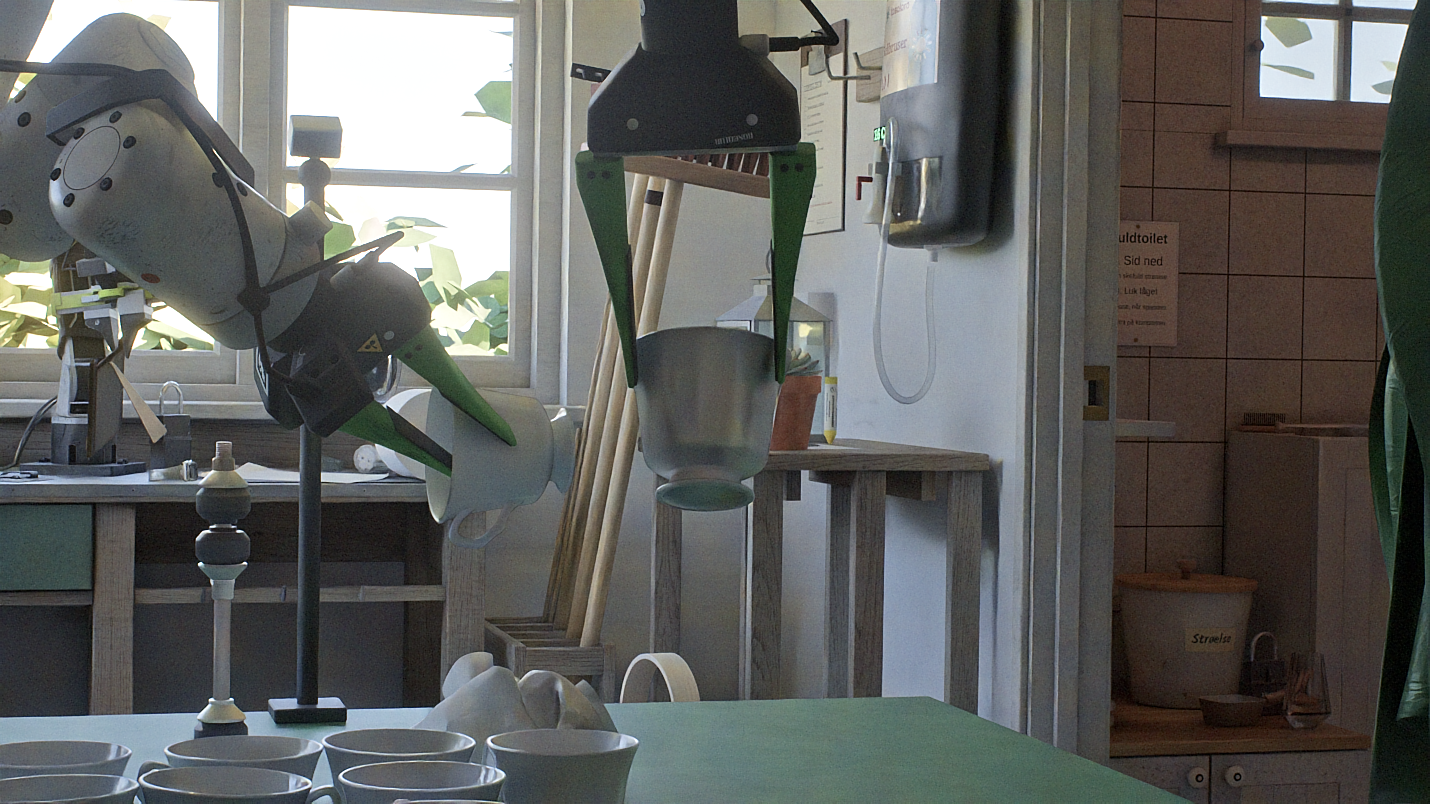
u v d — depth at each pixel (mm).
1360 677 3992
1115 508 4217
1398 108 1789
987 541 3093
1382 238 1785
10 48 1335
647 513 4000
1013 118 3024
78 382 3486
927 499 3048
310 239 1253
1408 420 1887
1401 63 1792
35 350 3848
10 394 3783
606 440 3546
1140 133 4215
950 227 3007
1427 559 1867
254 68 3874
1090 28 2952
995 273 3077
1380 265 1784
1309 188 4305
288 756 1402
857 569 3002
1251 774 3696
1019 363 2966
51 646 3750
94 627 3304
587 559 3556
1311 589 3983
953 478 3034
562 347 3996
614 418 3542
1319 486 3965
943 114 3009
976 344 3138
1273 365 4293
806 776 1757
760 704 2120
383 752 1433
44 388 3797
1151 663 4011
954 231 3009
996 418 3068
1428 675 1864
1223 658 3994
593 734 1448
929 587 3296
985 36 2994
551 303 4011
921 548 3329
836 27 3701
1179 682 3991
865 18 3586
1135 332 4214
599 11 3962
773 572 2973
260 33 3875
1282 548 4076
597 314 3971
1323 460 3966
